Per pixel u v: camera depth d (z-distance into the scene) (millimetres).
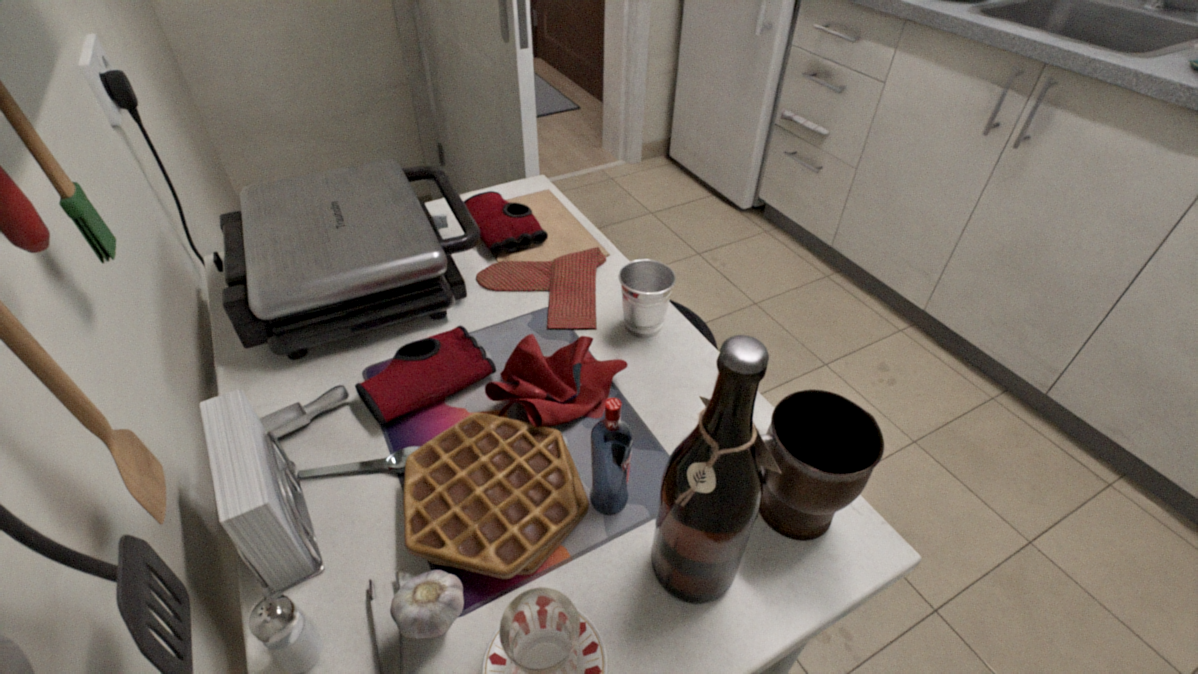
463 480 617
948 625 1278
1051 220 1483
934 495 1512
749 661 523
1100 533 1439
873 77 1789
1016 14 1633
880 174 1874
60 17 769
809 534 602
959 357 1882
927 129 1692
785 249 2312
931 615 1291
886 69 1744
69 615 357
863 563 591
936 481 1542
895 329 1976
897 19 1667
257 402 735
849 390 1772
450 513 587
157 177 990
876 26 1729
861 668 1212
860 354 1886
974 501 1500
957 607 1304
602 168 2780
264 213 836
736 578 578
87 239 486
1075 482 1545
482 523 582
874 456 553
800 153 2138
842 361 1862
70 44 770
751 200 2433
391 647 528
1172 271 1302
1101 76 1281
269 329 756
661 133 2817
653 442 696
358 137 2163
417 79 2127
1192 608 1309
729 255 2278
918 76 1666
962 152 1625
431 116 2232
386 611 551
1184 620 1290
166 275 832
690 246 2321
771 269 2215
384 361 788
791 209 2267
